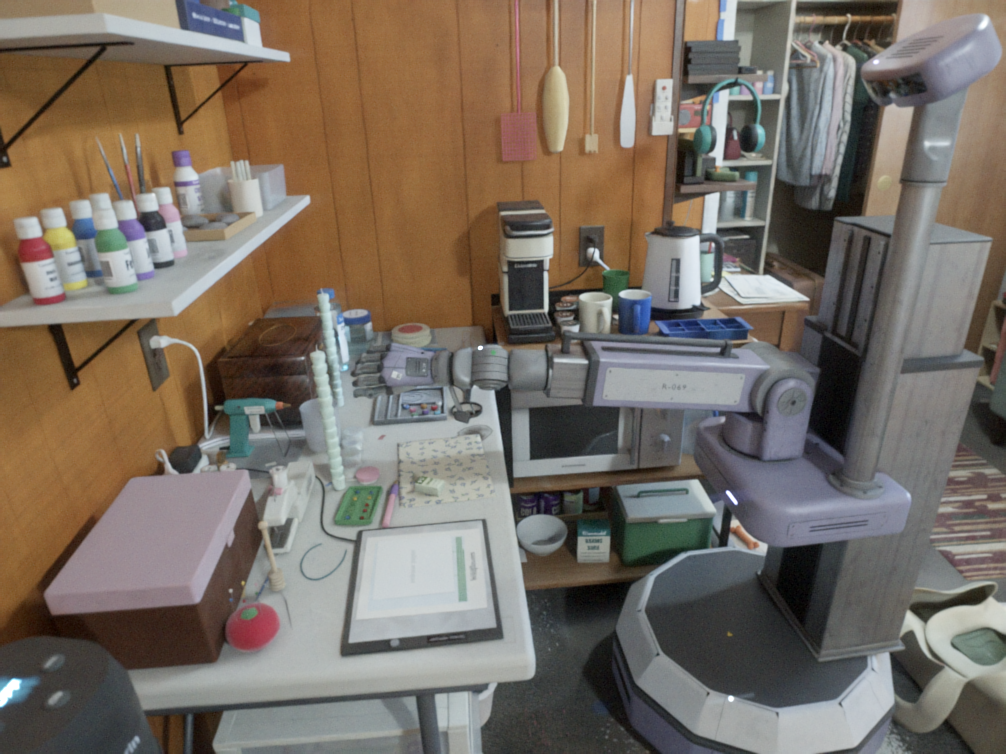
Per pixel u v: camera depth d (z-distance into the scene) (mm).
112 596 732
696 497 1845
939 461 1187
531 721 1541
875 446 1075
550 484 1668
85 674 541
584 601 1898
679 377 1151
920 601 1686
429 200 1743
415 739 1092
